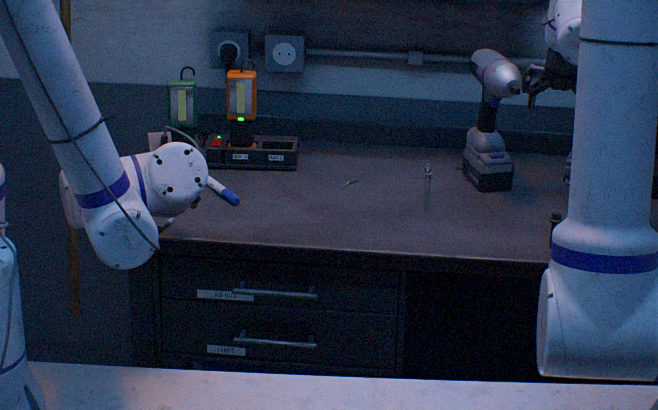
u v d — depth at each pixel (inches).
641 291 68.71
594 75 67.66
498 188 100.73
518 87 95.04
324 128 109.98
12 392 73.24
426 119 109.76
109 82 112.06
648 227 69.56
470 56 106.55
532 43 106.16
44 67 69.84
